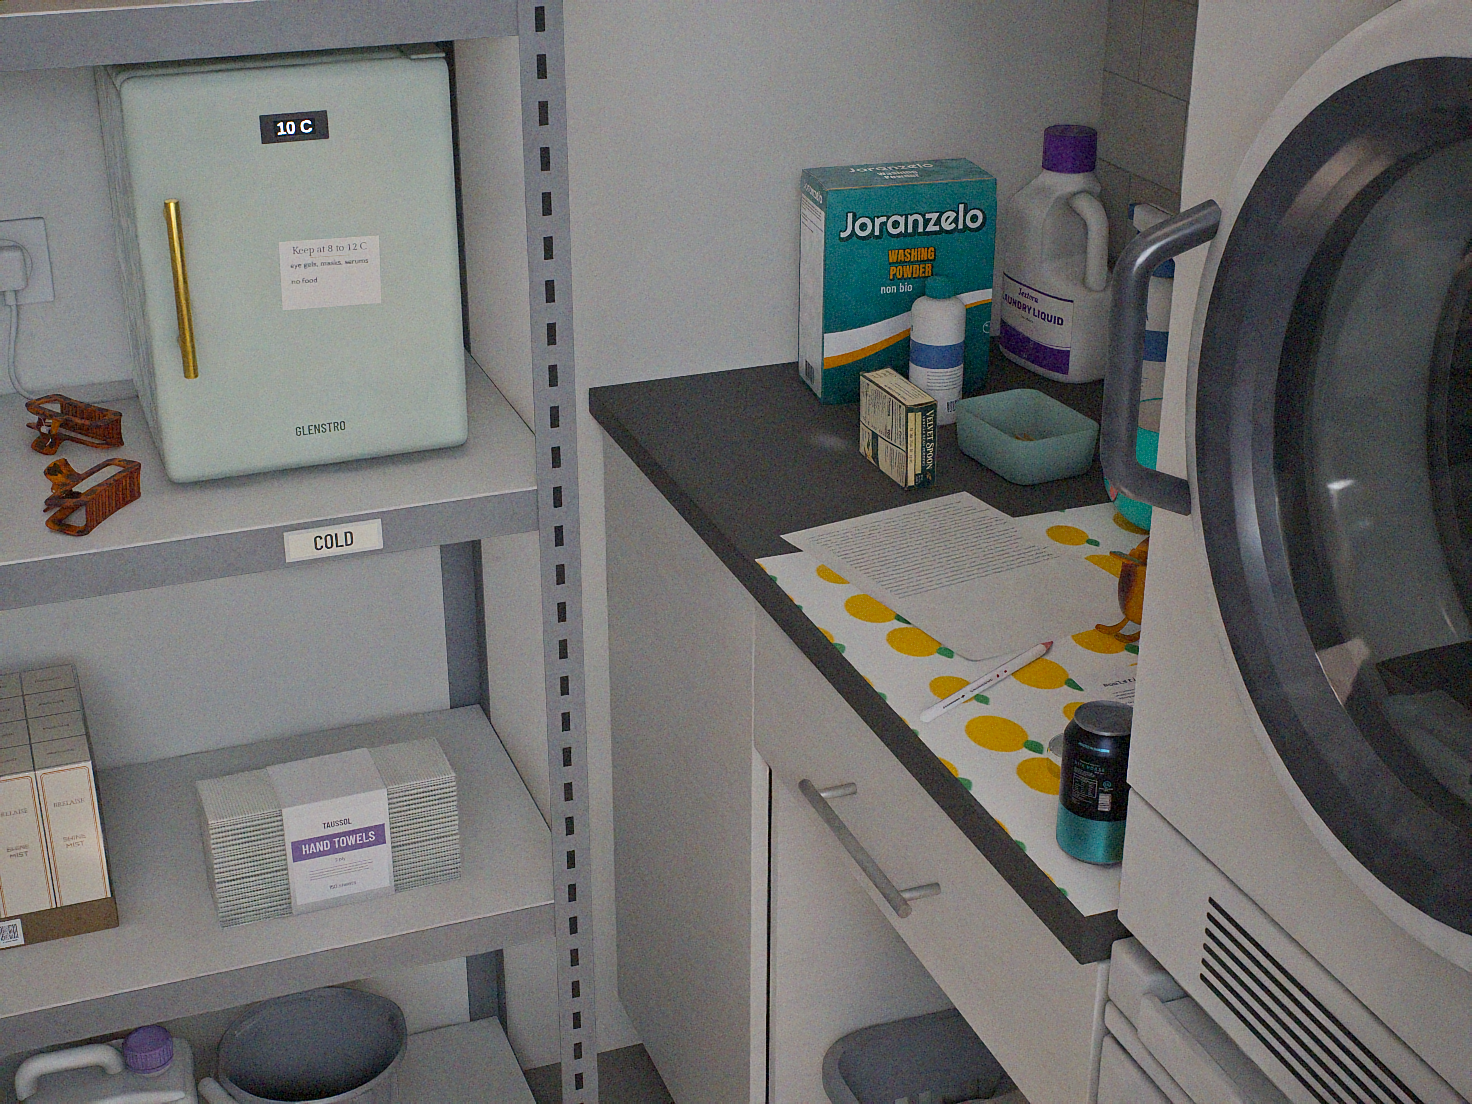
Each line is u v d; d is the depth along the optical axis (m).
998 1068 2.213
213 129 1.716
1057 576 1.858
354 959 1.987
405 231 1.808
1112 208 2.402
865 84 2.279
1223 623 1.103
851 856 1.798
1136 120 2.326
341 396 1.846
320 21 1.634
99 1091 2.114
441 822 2.045
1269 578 1.084
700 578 2.076
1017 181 2.393
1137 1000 1.352
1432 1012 1.060
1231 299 1.055
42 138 1.998
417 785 2.018
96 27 1.577
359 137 1.762
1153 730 1.281
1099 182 2.421
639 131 2.208
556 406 1.832
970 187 2.188
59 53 1.575
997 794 1.525
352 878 2.027
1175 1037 1.300
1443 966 1.045
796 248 2.327
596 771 2.506
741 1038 2.177
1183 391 1.192
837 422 2.204
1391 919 1.017
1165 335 2.136
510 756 2.455
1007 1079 2.215
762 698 1.954
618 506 2.312
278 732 2.335
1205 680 1.216
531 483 1.867
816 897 2.080
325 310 1.810
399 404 1.868
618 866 2.546
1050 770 1.548
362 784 2.009
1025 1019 1.516
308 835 1.990
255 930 1.998
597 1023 2.657
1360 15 0.996
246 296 1.781
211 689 2.286
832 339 2.218
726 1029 2.222
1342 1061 1.146
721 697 2.070
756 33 2.211
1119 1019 1.377
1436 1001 1.055
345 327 1.823
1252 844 1.195
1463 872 0.961
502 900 2.044
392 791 2.010
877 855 1.741
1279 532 1.081
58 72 1.979
